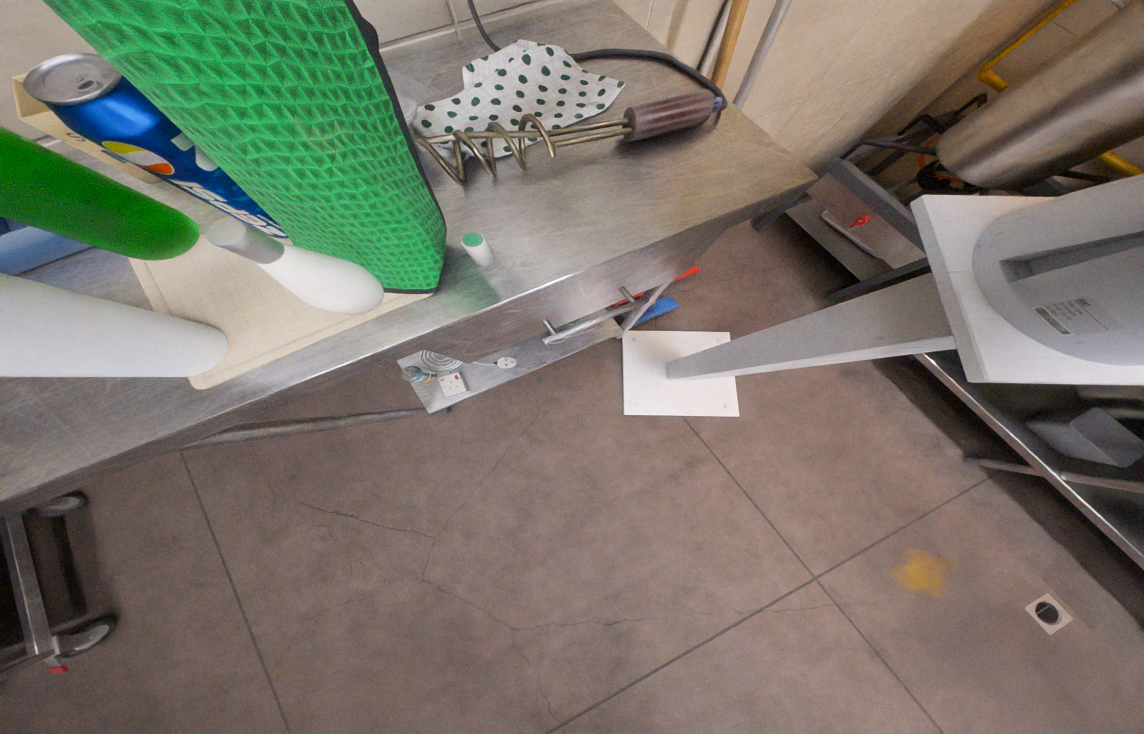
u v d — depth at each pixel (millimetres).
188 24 98
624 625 886
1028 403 870
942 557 939
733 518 964
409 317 242
